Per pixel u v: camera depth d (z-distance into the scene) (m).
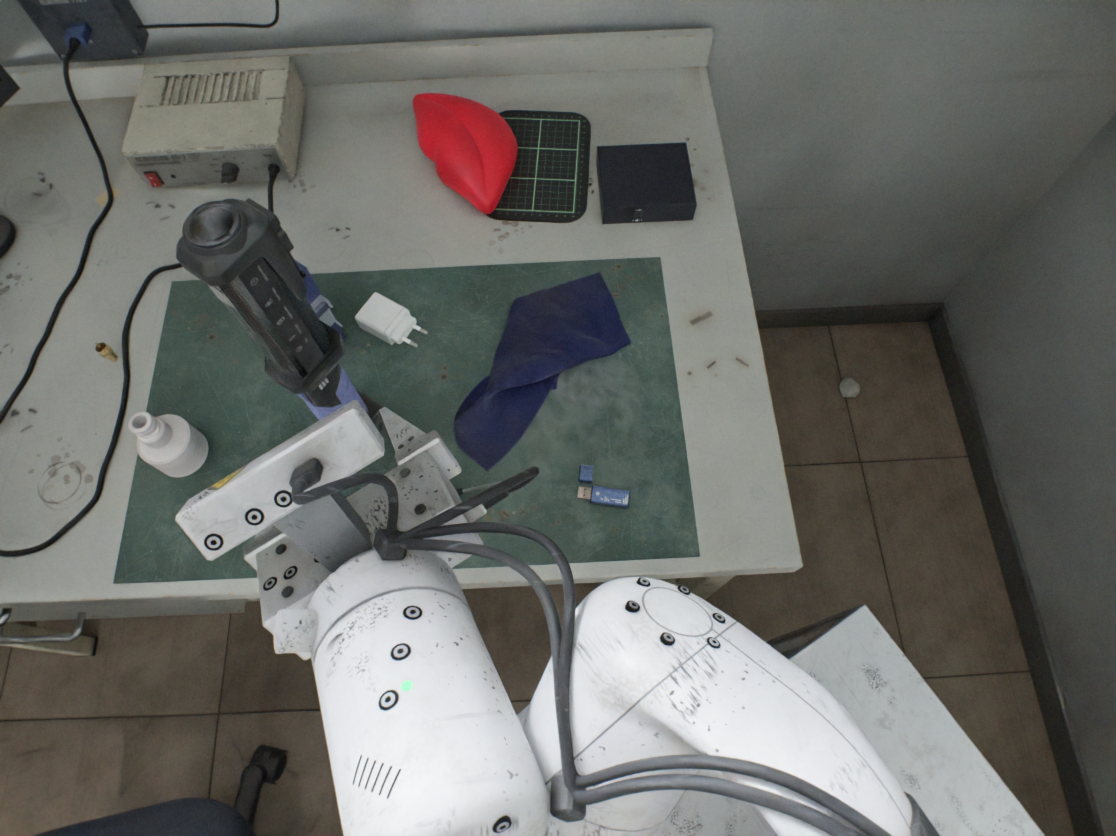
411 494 0.371
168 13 0.883
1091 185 1.166
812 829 0.217
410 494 0.372
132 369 0.782
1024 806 1.272
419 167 0.892
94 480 0.730
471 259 0.834
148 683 1.384
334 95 0.945
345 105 0.937
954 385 1.582
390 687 0.265
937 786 0.769
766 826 0.757
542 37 0.912
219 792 1.305
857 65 1.007
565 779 0.261
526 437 0.740
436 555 0.343
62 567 0.694
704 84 0.942
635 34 0.912
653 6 0.909
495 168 0.835
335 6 0.888
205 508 0.299
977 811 0.758
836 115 1.093
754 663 0.262
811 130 1.120
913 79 1.033
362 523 0.352
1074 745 1.249
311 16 0.899
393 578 0.312
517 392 0.756
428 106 0.876
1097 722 1.204
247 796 1.211
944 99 1.070
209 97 0.855
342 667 0.283
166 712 1.362
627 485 0.717
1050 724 1.308
